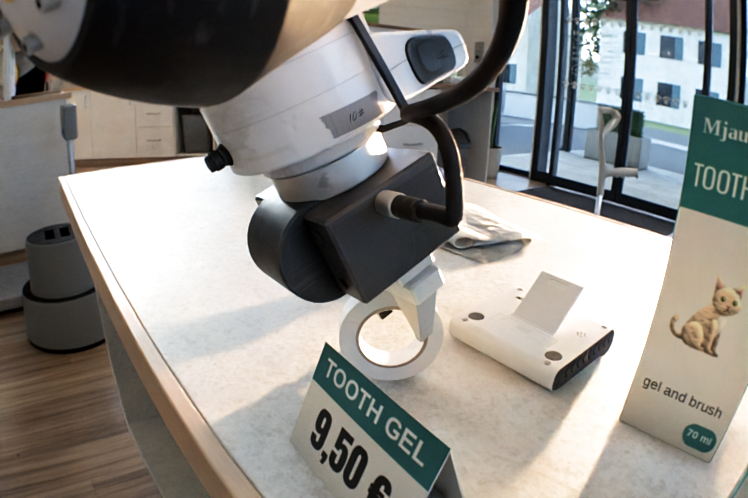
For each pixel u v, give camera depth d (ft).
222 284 1.395
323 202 0.740
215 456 0.745
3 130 6.586
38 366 4.797
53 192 7.487
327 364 0.764
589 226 2.092
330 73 0.624
